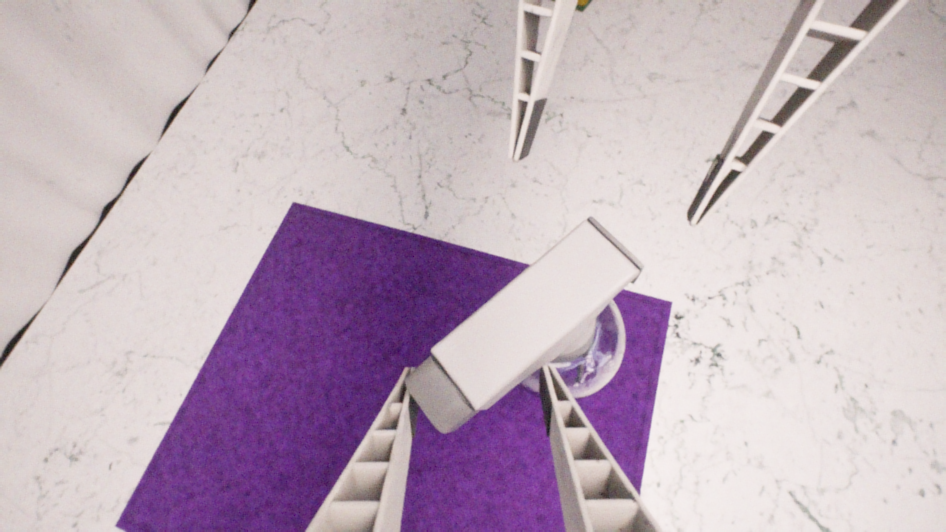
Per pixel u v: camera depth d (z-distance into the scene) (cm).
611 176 59.0
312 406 50.7
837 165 56.4
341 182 62.8
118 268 60.9
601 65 66.5
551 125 63.1
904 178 54.9
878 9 11.3
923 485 42.6
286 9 78.3
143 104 66.3
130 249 61.9
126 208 64.7
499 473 46.2
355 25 75.0
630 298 52.0
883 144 57.0
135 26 61.9
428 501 45.8
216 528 46.8
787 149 58.0
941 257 50.7
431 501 45.8
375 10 76.0
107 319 58.0
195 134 69.0
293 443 49.3
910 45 62.5
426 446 47.9
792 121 12.4
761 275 51.9
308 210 61.1
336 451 48.6
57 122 56.5
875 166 55.9
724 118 60.8
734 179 13.8
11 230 55.2
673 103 62.6
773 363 48.1
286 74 72.1
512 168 61.0
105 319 58.0
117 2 59.0
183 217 63.1
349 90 69.5
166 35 66.0
